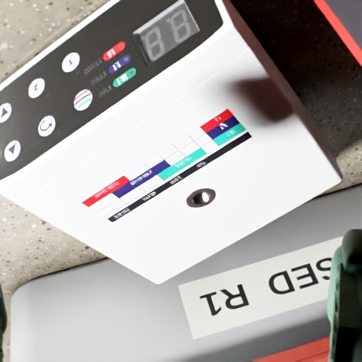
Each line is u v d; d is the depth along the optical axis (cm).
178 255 32.0
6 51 25.9
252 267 37.7
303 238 38.6
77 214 27.2
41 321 37.4
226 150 26.3
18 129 25.3
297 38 29.6
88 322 36.8
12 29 25.1
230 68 22.7
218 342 34.6
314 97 33.3
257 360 32.2
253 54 22.6
